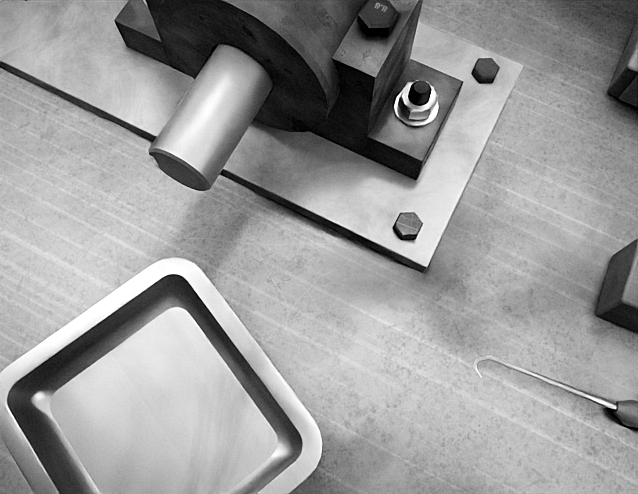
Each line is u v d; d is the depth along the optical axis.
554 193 0.376
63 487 0.308
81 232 0.368
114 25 0.401
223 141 0.298
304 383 0.340
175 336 0.346
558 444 0.330
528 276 0.359
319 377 0.341
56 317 0.352
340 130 0.356
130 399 0.335
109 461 0.325
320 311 0.353
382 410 0.335
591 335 0.348
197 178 0.296
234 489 0.320
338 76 0.307
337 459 0.327
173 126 0.293
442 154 0.371
